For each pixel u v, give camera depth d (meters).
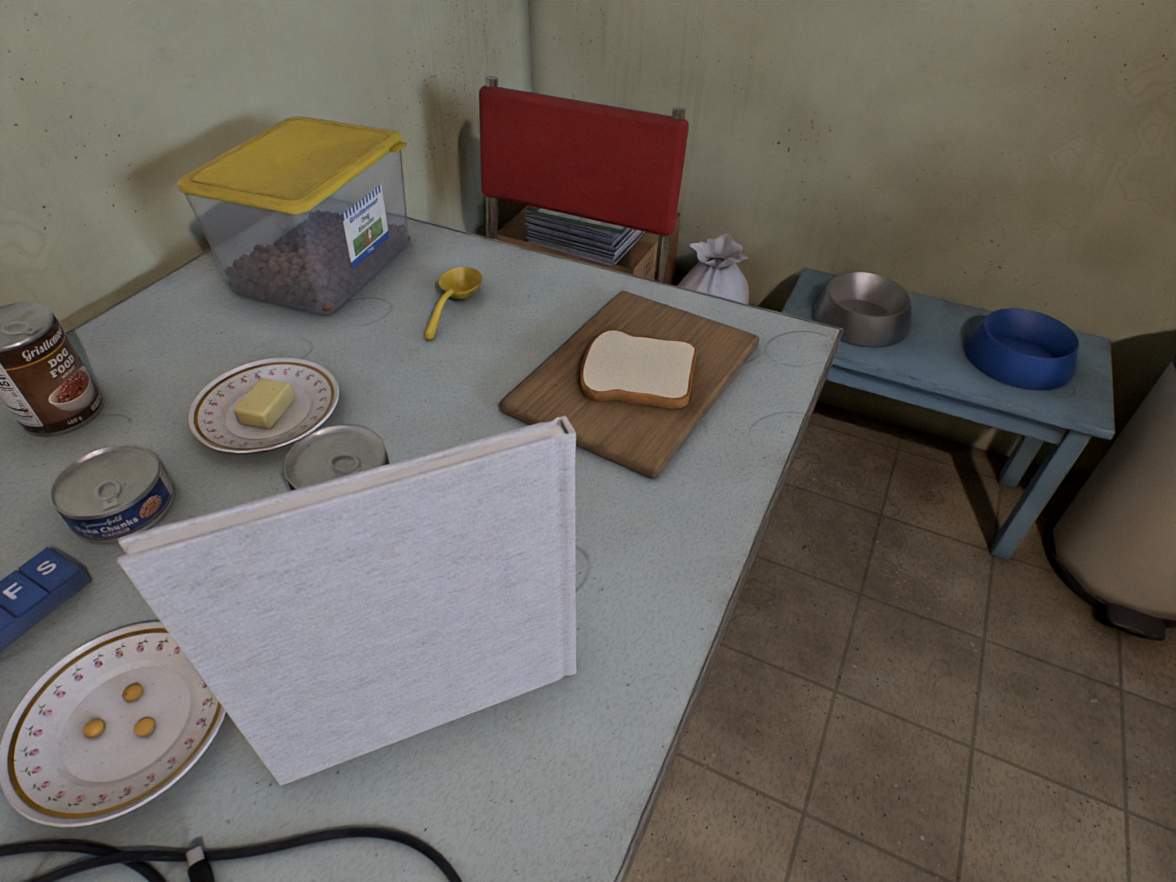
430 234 1.023
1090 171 1.319
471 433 0.731
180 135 0.957
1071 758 1.234
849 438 1.799
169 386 0.783
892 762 1.229
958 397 1.326
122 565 0.315
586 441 0.703
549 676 0.530
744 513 0.656
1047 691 1.321
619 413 0.729
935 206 1.473
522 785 0.485
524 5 1.573
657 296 0.911
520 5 1.559
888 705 1.302
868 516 1.619
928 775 1.214
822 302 1.453
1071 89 1.257
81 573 0.608
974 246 1.488
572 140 1.209
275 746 0.451
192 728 0.503
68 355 0.706
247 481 0.683
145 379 0.791
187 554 0.325
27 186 0.813
